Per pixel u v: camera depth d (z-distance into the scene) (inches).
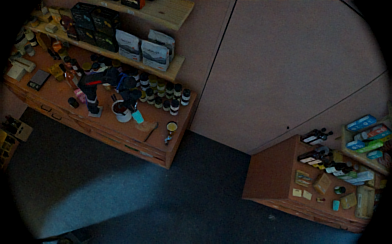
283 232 82.80
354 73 33.61
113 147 85.56
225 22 35.60
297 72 39.80
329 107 45.12
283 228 83.59
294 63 38.04
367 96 36.68
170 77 44.71
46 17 44.23
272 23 32.16
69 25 39.85
